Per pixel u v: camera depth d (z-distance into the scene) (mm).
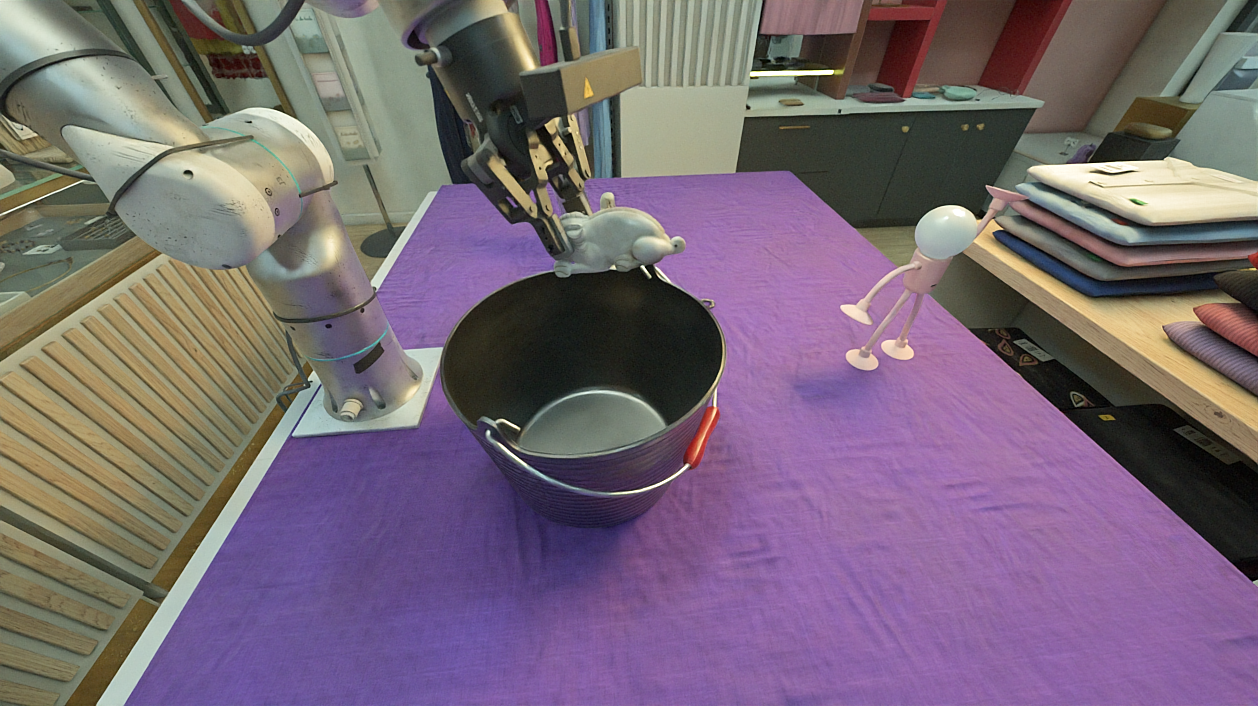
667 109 2140
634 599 499
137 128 381
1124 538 550
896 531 558
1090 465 632
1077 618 482
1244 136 1973
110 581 1026
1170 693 432
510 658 456
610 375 731
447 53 292
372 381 672
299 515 579
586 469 407
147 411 1131
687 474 623
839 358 810
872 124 2363
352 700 430
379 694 434
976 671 446
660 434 400
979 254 925
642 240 367
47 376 923
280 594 505
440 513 580
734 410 715
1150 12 2524
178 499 1188
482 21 288
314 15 1924
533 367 671
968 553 537
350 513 581
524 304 621
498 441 384
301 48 1974
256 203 431
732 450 655
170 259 1212
